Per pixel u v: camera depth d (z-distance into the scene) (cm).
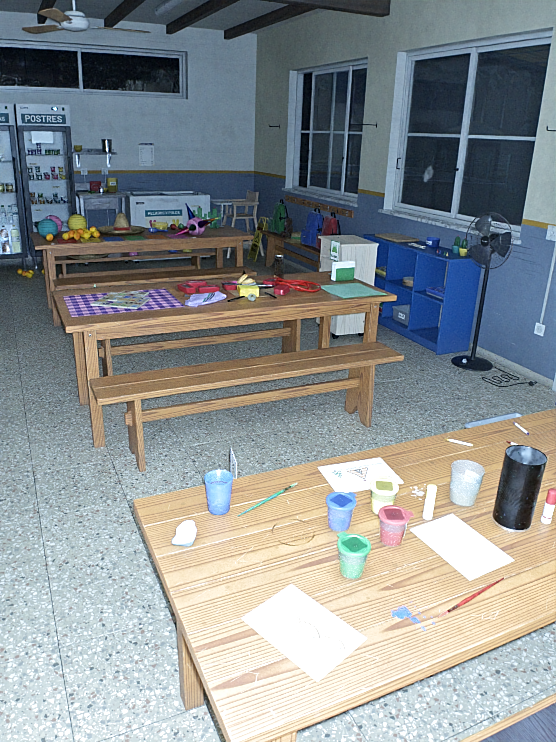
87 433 342.7
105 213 802.2
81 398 374.5
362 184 616.3
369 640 115.0
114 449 326.6
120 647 200.6
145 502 155.9
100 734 170.0
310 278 406.4
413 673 108.6
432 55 508.8
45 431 342.9
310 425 362.0
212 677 105.8
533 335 436.5
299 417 371.6
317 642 114.0
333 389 355.6
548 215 410.0
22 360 445.9
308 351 353.9
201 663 108.6
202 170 836.7
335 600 125.0
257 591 126.8
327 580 130.7
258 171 853.6
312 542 142.9
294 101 744.8
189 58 775.8
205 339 423.4
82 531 258.7
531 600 126.1
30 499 279.4
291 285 367.2
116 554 245.5
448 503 160.0
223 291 365.4
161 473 305.5
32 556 241.9
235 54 798.4
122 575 233.9
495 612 122.7
